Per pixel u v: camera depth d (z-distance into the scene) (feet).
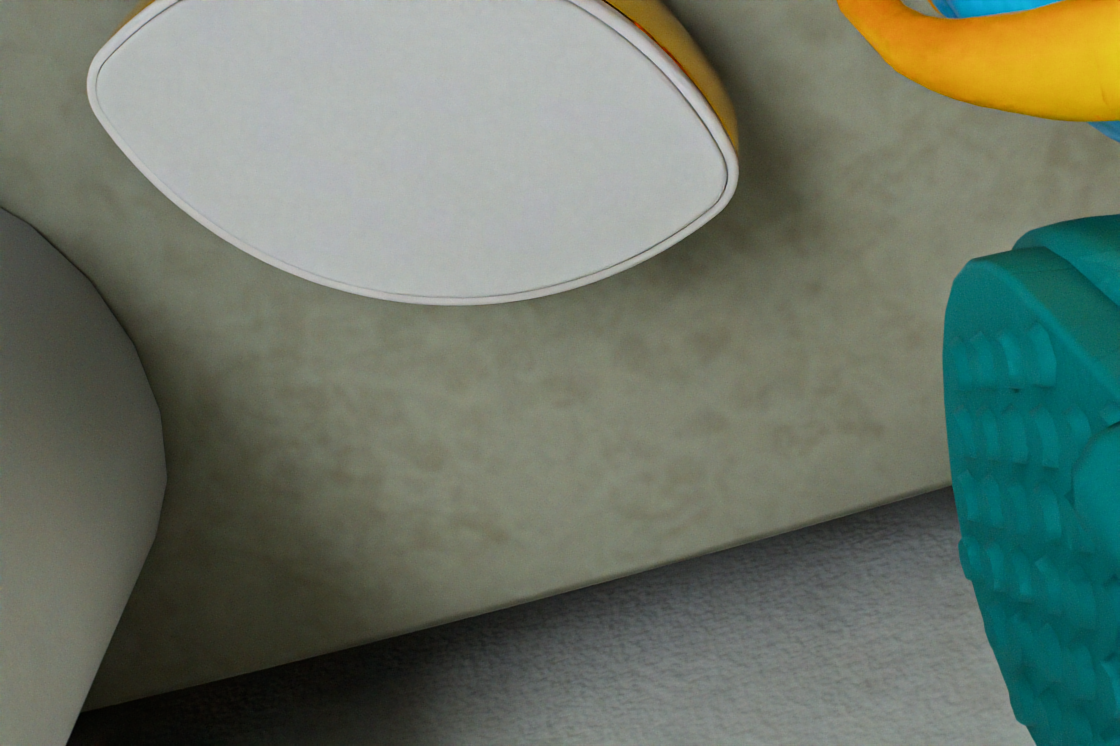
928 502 0.812
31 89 0.641
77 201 0.667
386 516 0.748
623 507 0.740
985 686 0.675
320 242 0.571
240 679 0.897
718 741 0.709
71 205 0.668
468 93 0.540
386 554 0.759
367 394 0.713
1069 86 0.226
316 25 0.529
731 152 0.552
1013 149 0.642
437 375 0.707
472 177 0.556
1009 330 0.223
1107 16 0.219
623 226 0.564
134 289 0.689
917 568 0.767
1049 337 0.205
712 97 0.562
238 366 0.708
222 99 0.543
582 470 0.730
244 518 0.751
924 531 0.792
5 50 0.632
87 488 0.624
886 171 0.649
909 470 0.725
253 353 0.704
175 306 0.693
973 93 0.249
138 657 0.801
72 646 0.594
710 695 0.740
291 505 0.746
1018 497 0.232
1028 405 0.221
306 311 0.692
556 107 0.542
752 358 0.697
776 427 0.715
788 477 0.729
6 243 0.649
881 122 0.638
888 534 0.801
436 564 0.761
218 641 0.792
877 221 0.661
